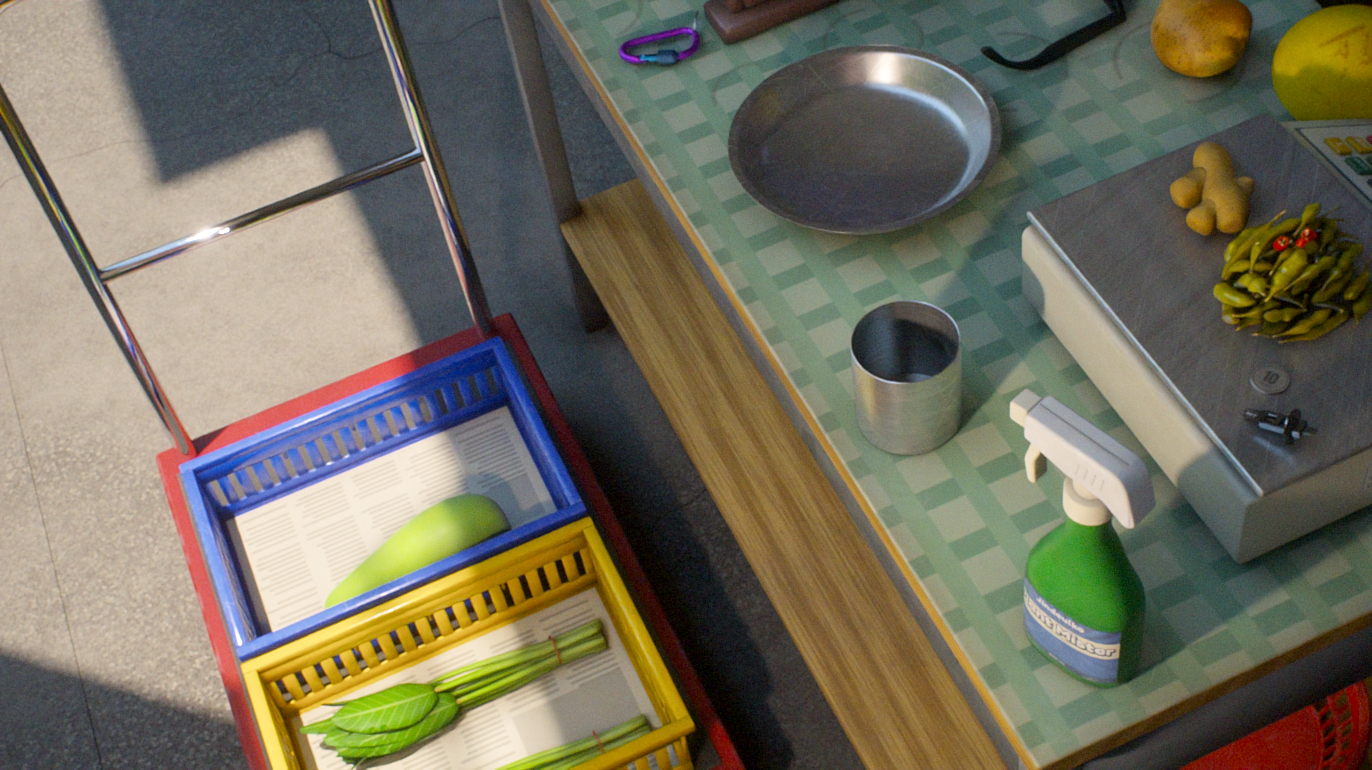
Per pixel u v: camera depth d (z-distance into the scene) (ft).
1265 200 4.428
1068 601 3.819
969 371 4.616
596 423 7.993
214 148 9.498
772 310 4.832
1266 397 4.049
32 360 8.671
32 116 9.856
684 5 5.696
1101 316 4.312
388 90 9.625
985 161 4.930
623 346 8.262
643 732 6.261
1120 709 3.961
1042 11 5.468
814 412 4.593
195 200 9.257
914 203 5.011
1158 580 4.157
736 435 6.938
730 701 7.023
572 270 8.013
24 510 8.079
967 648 4.105
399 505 7.110
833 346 4.725
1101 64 5.286
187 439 7.353
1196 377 4.109
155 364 8.553
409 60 6.568
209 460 6.941
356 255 8.856
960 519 4.331
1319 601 4.071
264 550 7.050
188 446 7.369
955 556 4.266
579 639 6.524
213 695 7.333
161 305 8.801
